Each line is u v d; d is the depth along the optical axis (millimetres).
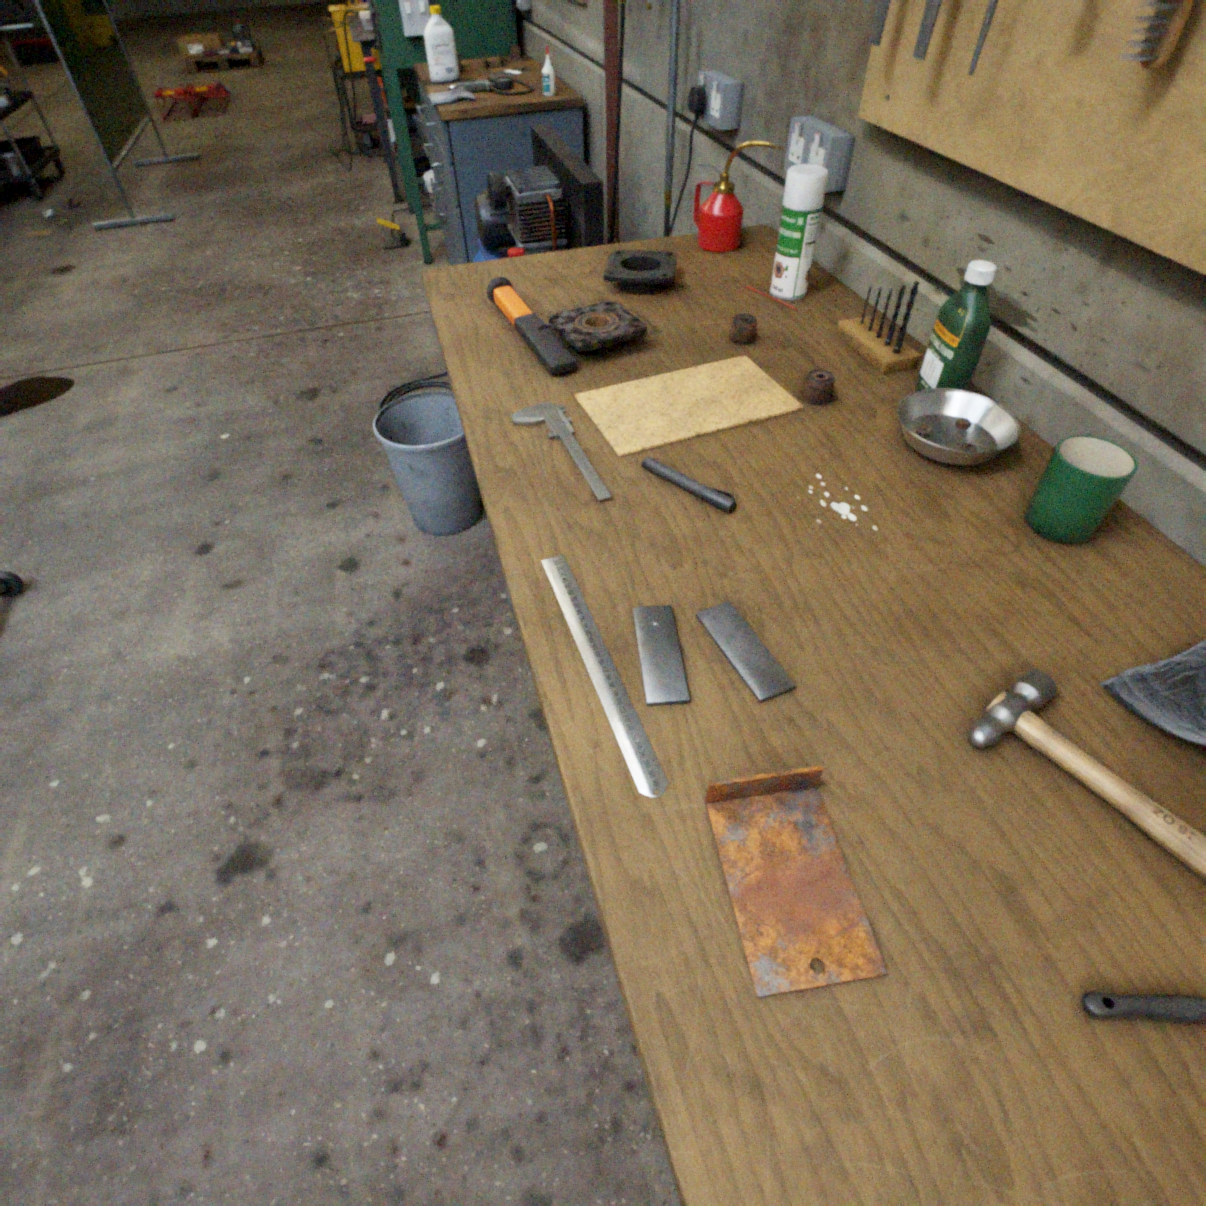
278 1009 1306
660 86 1882
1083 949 499
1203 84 632
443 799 1597
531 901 1436
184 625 1984
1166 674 656
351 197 4560
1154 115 680
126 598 2064
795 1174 417
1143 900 521
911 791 588
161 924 1417
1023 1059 454
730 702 655
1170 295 740
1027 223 891
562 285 1304
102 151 4024
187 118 6271
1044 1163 416
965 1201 405
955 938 507
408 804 1591
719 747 622
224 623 1986
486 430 976
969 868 542
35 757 1694
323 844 1529
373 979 1339
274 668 1870
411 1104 1200
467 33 3106
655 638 702
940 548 791
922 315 1115
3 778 1656
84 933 1406
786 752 617
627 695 662
